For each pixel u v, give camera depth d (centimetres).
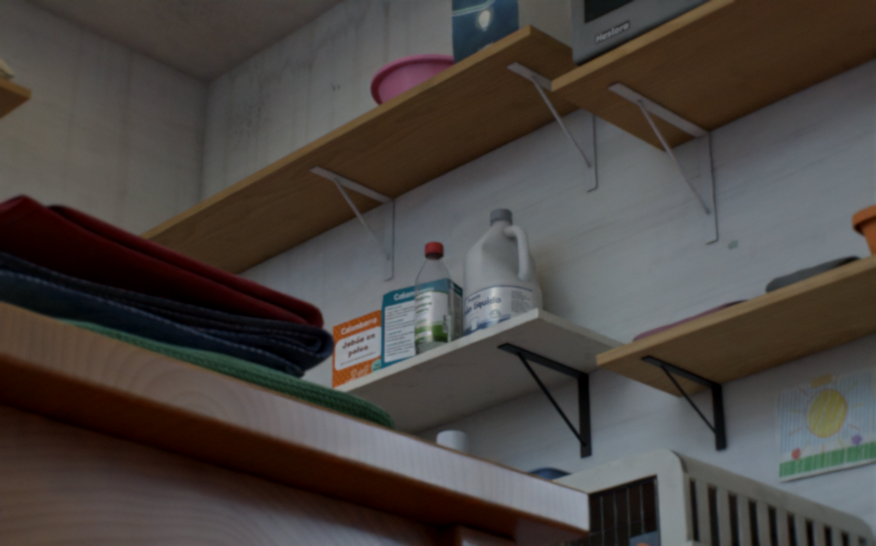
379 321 334.3
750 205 291.4
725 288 289.9
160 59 422.0
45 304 92.2
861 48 278.3
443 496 92.7
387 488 91.4
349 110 384.5
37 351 76.6
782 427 272.2
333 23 399.6
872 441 259.2
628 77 286.5
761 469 273.2
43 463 80.4
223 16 405.0
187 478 86.1
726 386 283.5
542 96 318.6
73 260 94.3
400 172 352.4
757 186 291.5
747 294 286.1
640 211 309.8
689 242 298.9
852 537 245.6
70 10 402.5
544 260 324.2
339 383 336.3
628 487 227.8
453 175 351.2
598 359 276.3
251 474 89.2
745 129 297.3
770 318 259.1
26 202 88.4
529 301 306.7
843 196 277.6
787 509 236.1
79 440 82.2
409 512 95.3
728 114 297.5
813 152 284.8
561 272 319.9
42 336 77.0
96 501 81.8
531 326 287.6
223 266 393.0
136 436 84.1
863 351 265.8
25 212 89.0
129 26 408.7
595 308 310.7
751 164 293.9
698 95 291.8
